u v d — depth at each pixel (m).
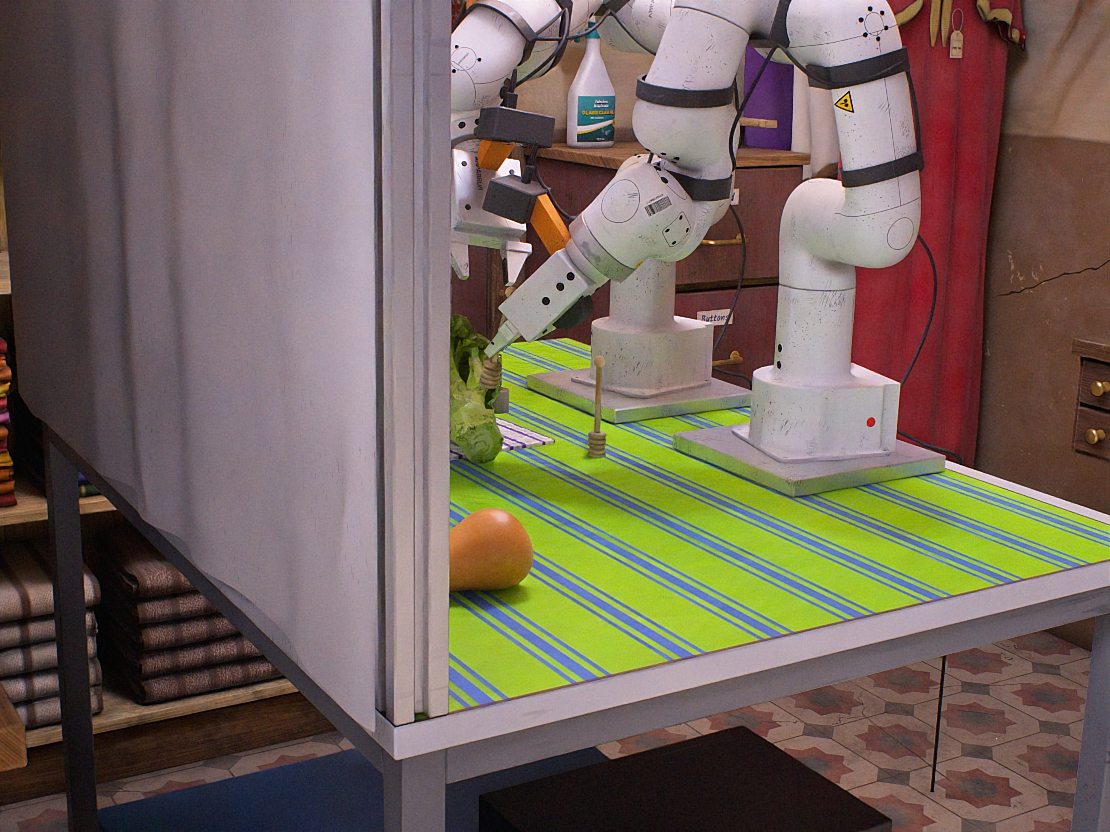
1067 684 3.016
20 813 2.440
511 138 1.534
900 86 1.412
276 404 1.093
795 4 1.431
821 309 1.553
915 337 3.109
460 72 1.583
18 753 0.888
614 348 1.834
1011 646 3.200
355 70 0.891
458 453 1.615
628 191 1.442
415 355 0.946
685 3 1.435
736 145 1.493
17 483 2.492
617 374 1.840
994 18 2.994
